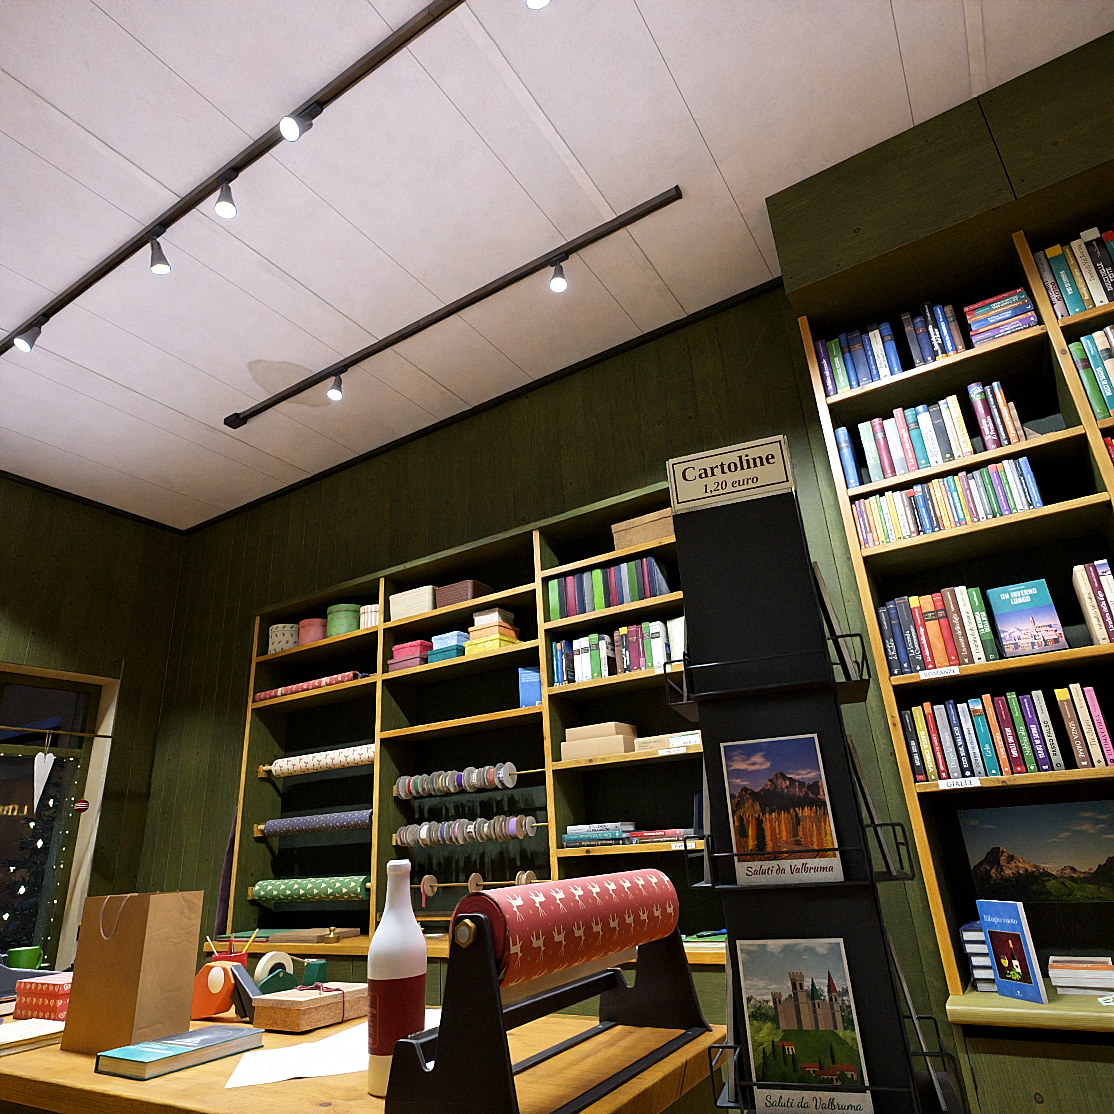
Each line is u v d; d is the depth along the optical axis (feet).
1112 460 6.671
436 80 7.239
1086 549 7.332
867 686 2.742
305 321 10.357
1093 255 7.252
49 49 6.758
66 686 14.365
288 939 10.070
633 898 3.712
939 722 6.822
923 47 7.214
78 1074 3.792
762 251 9.617
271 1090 3.323
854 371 8.241
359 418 12.718
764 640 2.830
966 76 7.520
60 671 13.798
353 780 11.679
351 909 10.964
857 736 7.987
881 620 7.349
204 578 15.677
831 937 2.437
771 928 2.506
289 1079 3.475
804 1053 2.312
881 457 7.796
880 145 8.156
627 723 9.432
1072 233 7.713
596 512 9.744
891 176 7.974
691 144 8.072
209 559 15.782
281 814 12.329
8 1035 4.483
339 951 9.437
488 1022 2.703
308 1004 4.424
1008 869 6.932
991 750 6.543
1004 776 6.382
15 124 7.410
